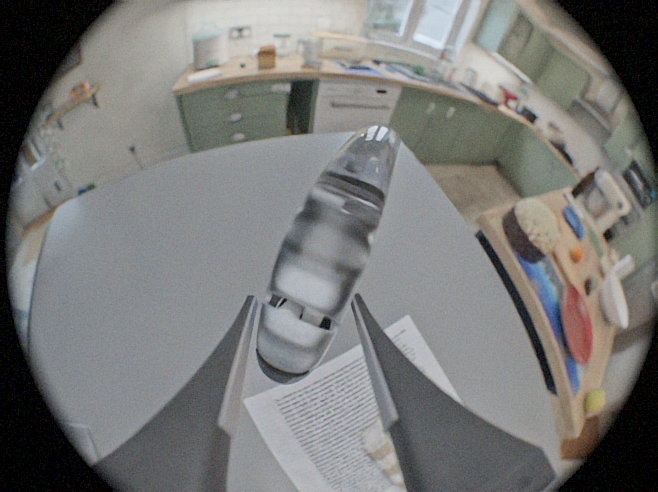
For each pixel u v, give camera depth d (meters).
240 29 0.922
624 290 0.938
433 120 1.581
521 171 2.217
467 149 2.121
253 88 0.955
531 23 0.820
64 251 0.290
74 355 0.196
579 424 0.210
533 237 0.422
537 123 2.041
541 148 1.825
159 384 0.244
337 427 0.270
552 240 0.402
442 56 1.556
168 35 0.712
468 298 0.430
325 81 1.058
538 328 0.399
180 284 0.344
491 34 1.131
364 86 1.153
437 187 0.613
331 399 0.294
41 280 0.223
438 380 0.329
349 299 0.075
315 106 1.200
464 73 1.751
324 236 0.069
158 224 0.396
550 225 0.405
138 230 0.378
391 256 0.453
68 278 0.266
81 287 0.272
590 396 0.234
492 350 0.370
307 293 0.067
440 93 1.310
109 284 0.301
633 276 0.827
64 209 0.344
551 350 0.354
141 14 0.456
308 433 0.259
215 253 0.390
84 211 0.362
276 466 0.219
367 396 0.304
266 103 1.060
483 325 0.399
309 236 0.069
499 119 1.796
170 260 0.362
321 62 1.029
